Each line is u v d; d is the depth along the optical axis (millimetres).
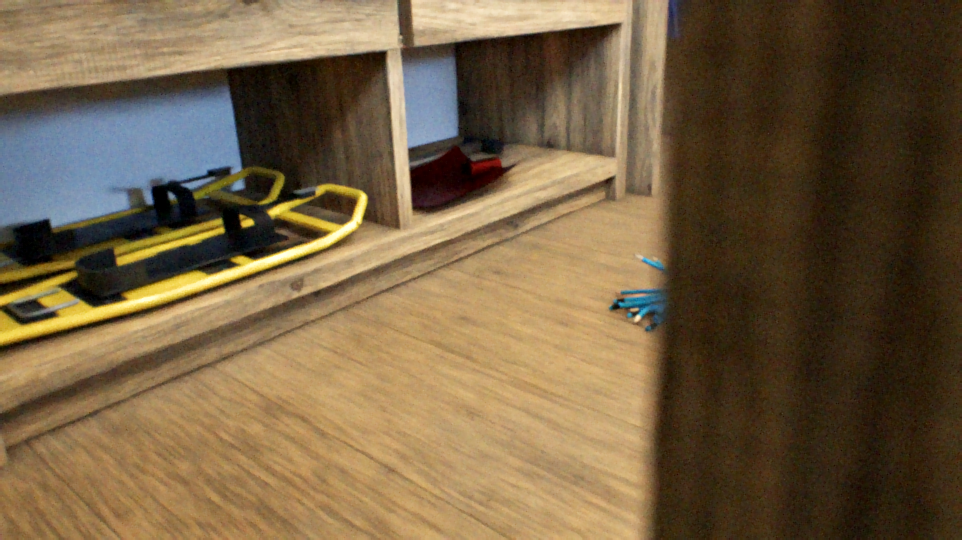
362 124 1196
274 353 1029
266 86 1346
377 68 1134
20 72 730
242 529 695
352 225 1134
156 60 828
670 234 81
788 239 72
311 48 977
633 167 1710
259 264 1022
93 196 1283
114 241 1140
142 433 852
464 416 864
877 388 71
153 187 1253
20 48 726
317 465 785
